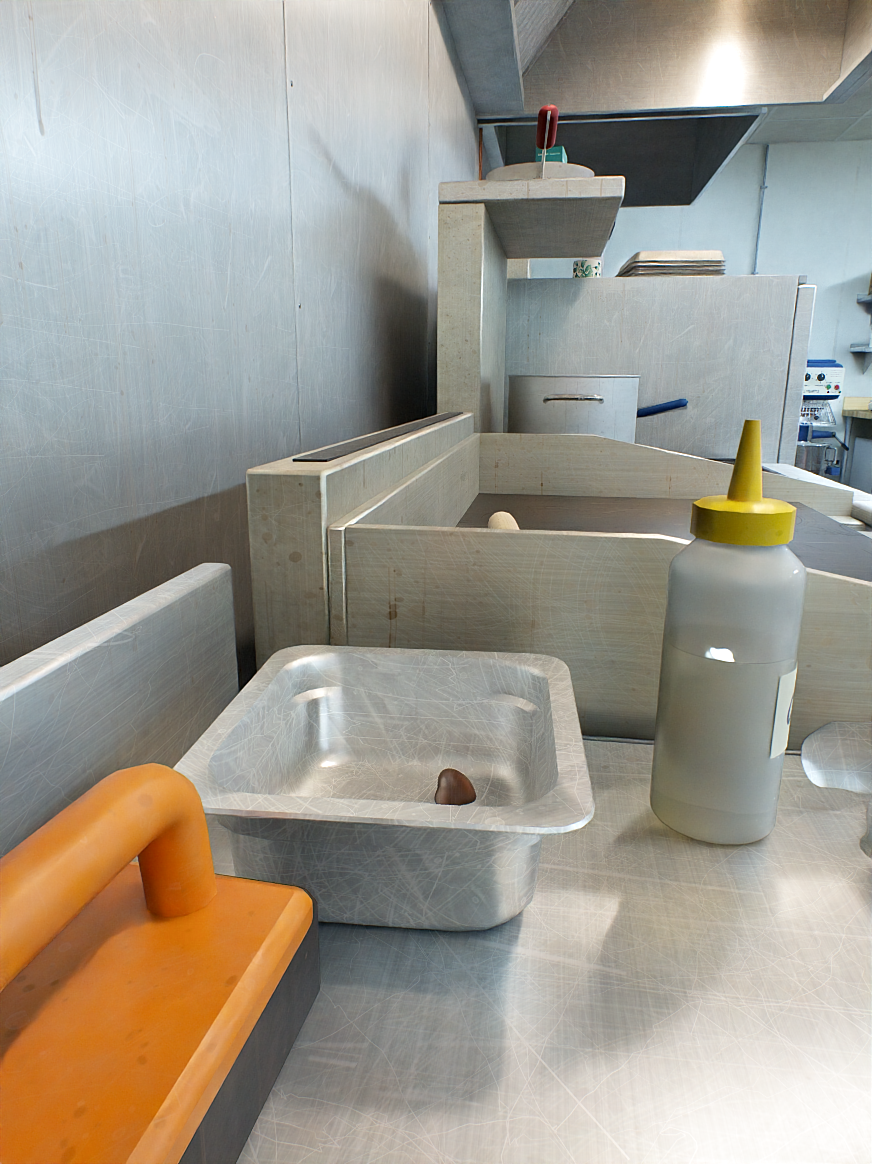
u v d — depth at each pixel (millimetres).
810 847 361
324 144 1060
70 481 535
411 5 1588
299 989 248
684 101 2653
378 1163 214
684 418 1983
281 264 918
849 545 955
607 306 1944
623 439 1449
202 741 322
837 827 378
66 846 181
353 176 1212
